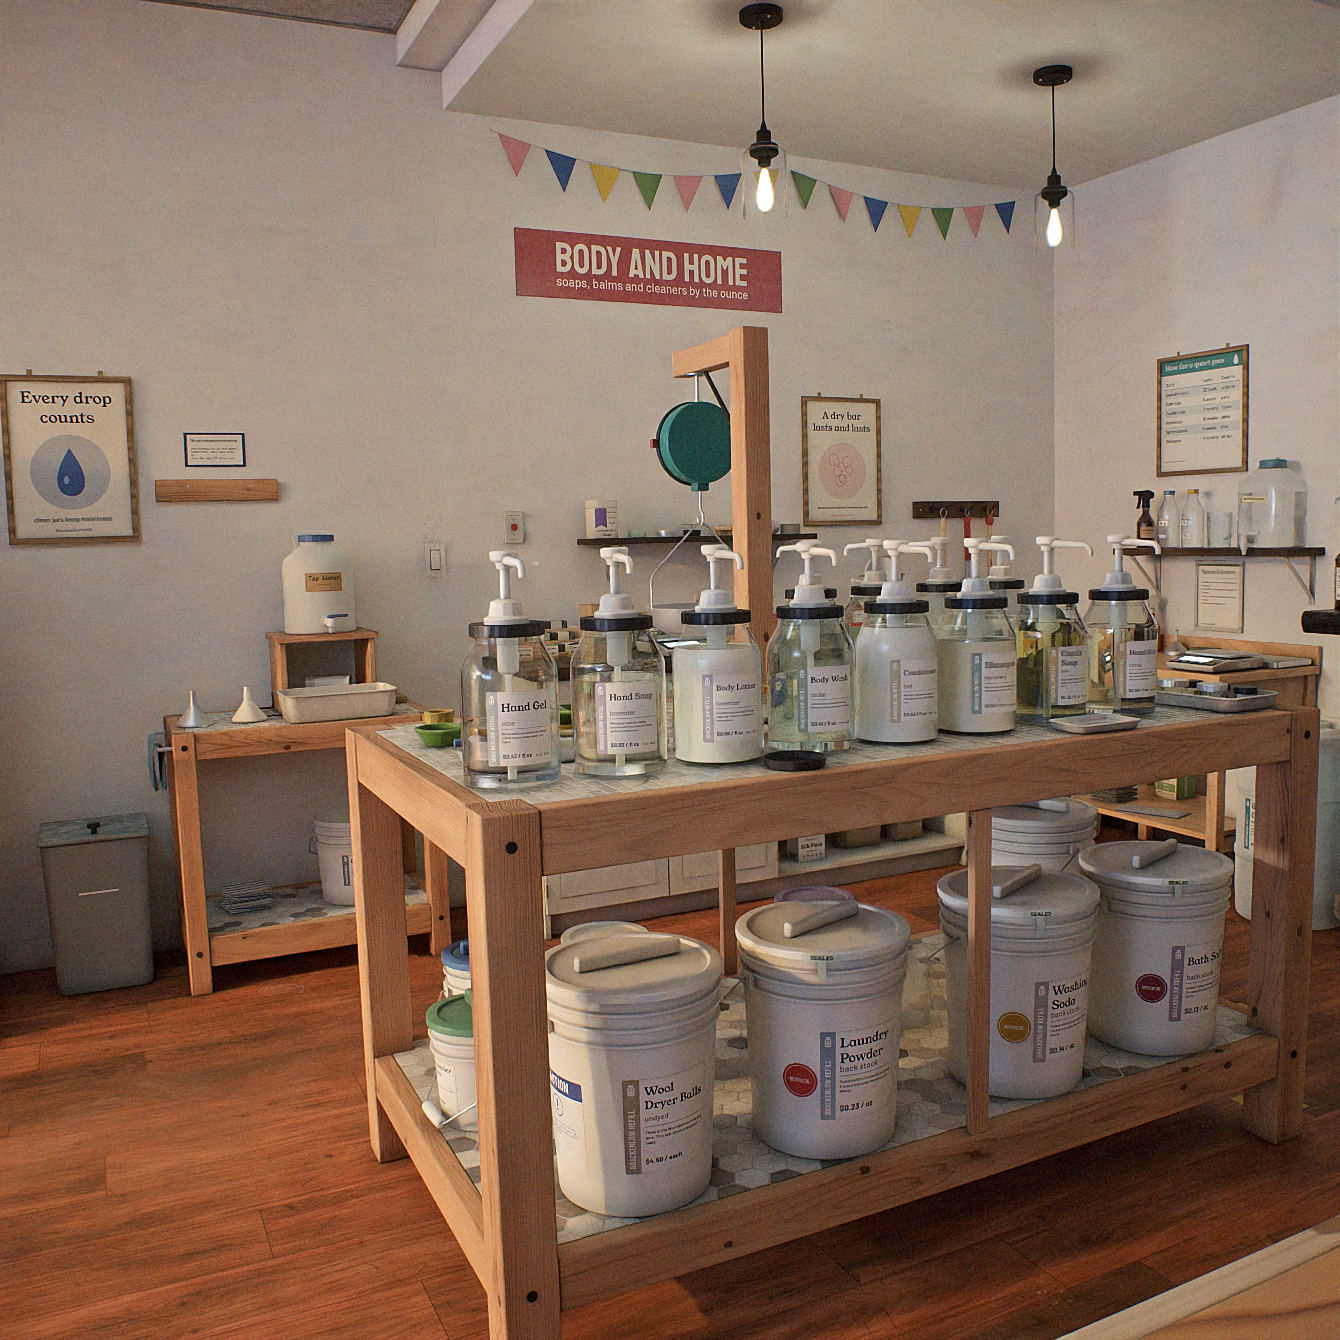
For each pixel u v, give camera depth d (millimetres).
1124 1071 2372
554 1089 1950
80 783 3811
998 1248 2192
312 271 4000
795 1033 2047
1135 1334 468
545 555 4443
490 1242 1795
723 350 2481
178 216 3803
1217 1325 471
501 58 3705
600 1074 1873
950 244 5132
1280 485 4435
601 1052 1867
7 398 3625
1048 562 2361
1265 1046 2479
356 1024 3319
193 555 3909
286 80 3911
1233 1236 2193
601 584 4550
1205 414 4705
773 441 4826
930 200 5069
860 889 4488
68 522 3729
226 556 3955
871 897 4385
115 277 3738
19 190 3597
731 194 4647
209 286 3863
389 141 4075
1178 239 4765
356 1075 2994
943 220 5093
